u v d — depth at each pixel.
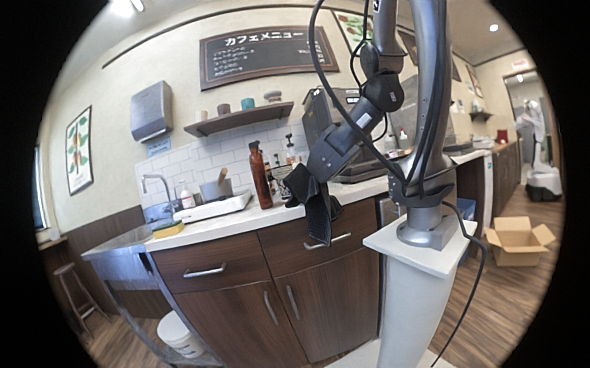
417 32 0.101
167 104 0.747
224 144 0.914
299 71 0.947
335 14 0.941
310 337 0.505
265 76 0.919
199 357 0.477
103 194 0.725
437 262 0.159
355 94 0.604
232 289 0.426
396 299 0.236
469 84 1.473
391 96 0.248
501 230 0.708
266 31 0.861
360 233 0.493
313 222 0.417
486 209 0.914
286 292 0.462
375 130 1.109
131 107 0.635
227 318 0.430
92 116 0.611
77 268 0.601
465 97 1.431
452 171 0.189
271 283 0.449
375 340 0.615
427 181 0.196
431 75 0.120
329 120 0.599
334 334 0.528
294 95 0.981
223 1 0.752
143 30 0.612
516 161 1.211
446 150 0.743
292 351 0.498
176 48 0.750
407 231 0.236
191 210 0.496
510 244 0.625
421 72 0.130
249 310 0.443
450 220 0.196
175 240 0.367
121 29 0.450
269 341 0.471
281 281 0.455
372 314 0.558
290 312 0.473
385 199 0.494
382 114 0.281
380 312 0.574
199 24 0.754
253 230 0.425
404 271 0.215
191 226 0.463
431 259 0.170
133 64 0.666
